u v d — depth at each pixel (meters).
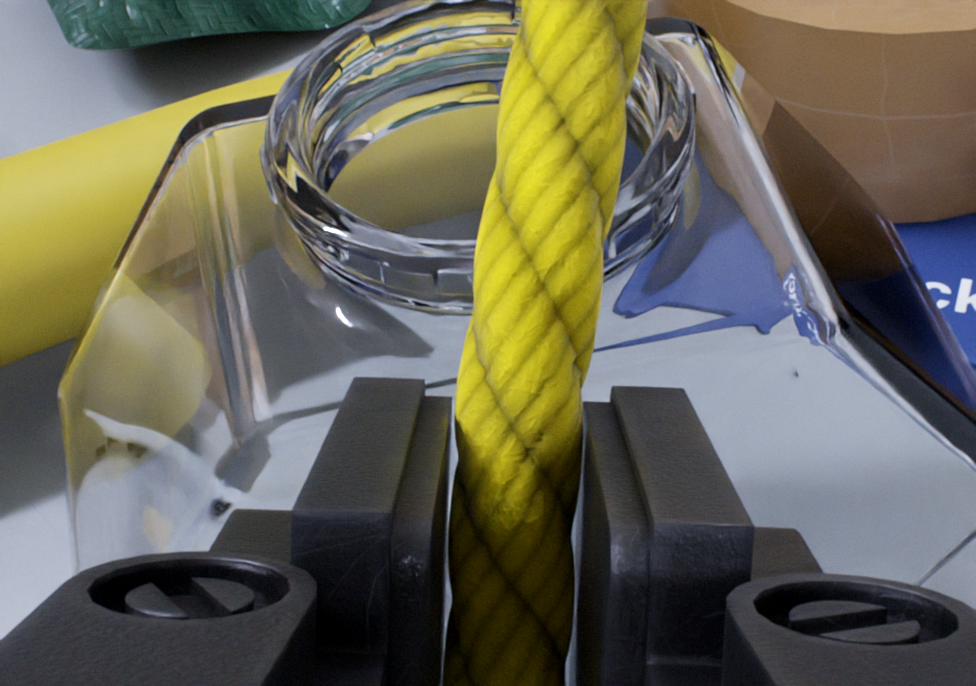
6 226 0.284
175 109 0.300
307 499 0.091
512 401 0.117
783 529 0.117
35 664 0.073
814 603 0.086
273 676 0.074
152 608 0.082
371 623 0.090
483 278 0.118
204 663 0.074
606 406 0.123
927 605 0.086
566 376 0.117
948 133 0.302
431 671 0.103
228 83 0.368
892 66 0.289
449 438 0.123
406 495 0.097
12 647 0.075
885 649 0.078
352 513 0.089
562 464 0.119
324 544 0.090
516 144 0.118
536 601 0.120
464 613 0.120
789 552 0.111
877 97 0.295
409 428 0.109
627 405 0.118
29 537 0.296
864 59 0.289
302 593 0.083
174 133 0.294
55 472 0.304
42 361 0.321
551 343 0.116
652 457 0.103
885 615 0.086
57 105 0.367
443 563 0.121
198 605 0.086
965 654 0.078
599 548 0.101
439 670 0.122
